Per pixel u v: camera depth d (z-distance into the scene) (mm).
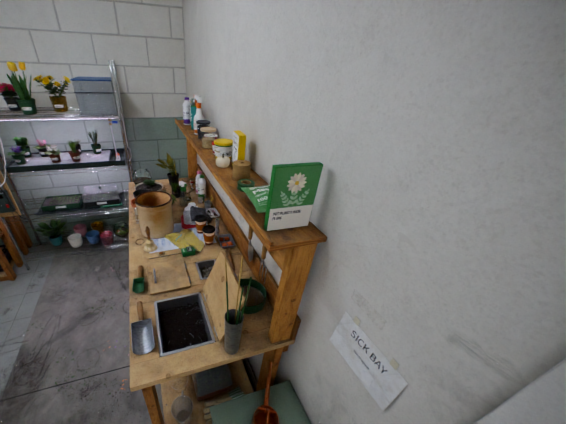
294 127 884
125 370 1805
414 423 593
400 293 580
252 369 1745
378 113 570
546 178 344
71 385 1711
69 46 2151
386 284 613
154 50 2340
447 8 422
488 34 379
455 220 455
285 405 1105
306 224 832
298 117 854
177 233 1692
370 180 615
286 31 851
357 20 588
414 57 482
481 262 427
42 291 2379
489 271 418
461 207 443
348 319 755
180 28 2313
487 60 384
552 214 344
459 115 427
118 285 2475
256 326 1133
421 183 502
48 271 2601
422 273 525
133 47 2283
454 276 469
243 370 1658
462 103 421
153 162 2883
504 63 367
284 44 872
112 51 2254
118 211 3068
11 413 1566
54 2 1990
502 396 425
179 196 2154
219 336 1062
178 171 3029
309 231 810
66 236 2880
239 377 1620
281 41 886
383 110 557
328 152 740
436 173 473
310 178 736
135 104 2524
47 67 2180
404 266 561
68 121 2432
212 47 1607
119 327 2091
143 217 1576
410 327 568
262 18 985
